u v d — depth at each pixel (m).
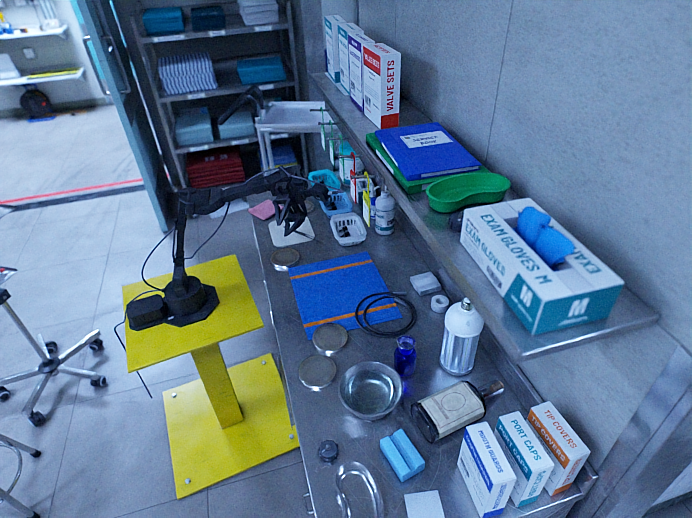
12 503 1.620
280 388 2.109
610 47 0.639
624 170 0.659
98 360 2.301
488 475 0.793
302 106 2.536
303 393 1.112
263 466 1.830
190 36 2.641
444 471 0.946
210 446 1.894
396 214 1.682
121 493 1.767
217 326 1.473
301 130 2.400
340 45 1.425
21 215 3.460
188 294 1.481
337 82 1.542
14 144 4.561
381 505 0.865
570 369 0.880
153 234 3.184
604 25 0.641
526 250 0.665
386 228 1.603
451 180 0.923
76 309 2.606
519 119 0.874
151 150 3.203
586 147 0.721
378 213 1.575
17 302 2.674
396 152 1.022
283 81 2.974
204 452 1.874
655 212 0.623
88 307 2.616
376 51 1.130
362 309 1.330
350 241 1.529
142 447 1.916
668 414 0.671
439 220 0.860
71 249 3.079
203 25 2.689
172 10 2.736
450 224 0.829
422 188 0.947
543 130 0.813
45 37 4.830
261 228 1.691
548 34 0.751
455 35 1.040
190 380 2.180
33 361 2.313
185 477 1.795
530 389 1.015
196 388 2.127
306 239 1.616
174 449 1.890
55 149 4.422
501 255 0.667
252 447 1.883
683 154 0.567
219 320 1.494
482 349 1.197
